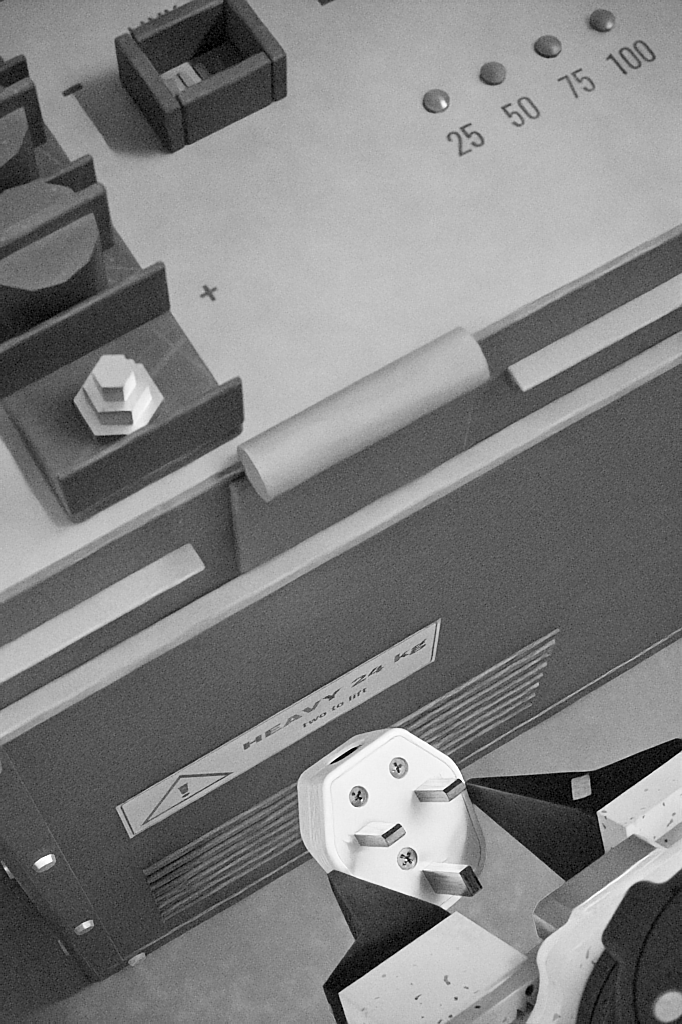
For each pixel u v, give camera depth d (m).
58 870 0.553
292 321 0.383
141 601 0.388
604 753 0.762
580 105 0.400
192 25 0.394
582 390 0.440
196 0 0.392
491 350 0.392
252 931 0.740
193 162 0.396
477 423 0.426
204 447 0.369
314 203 0.392
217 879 0.684
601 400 0.440
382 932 0.463
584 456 0.491
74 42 0.407
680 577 0.679
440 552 0.494
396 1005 0.433
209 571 0.414
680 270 0.411
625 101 0.401
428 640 0.561
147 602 0.410
